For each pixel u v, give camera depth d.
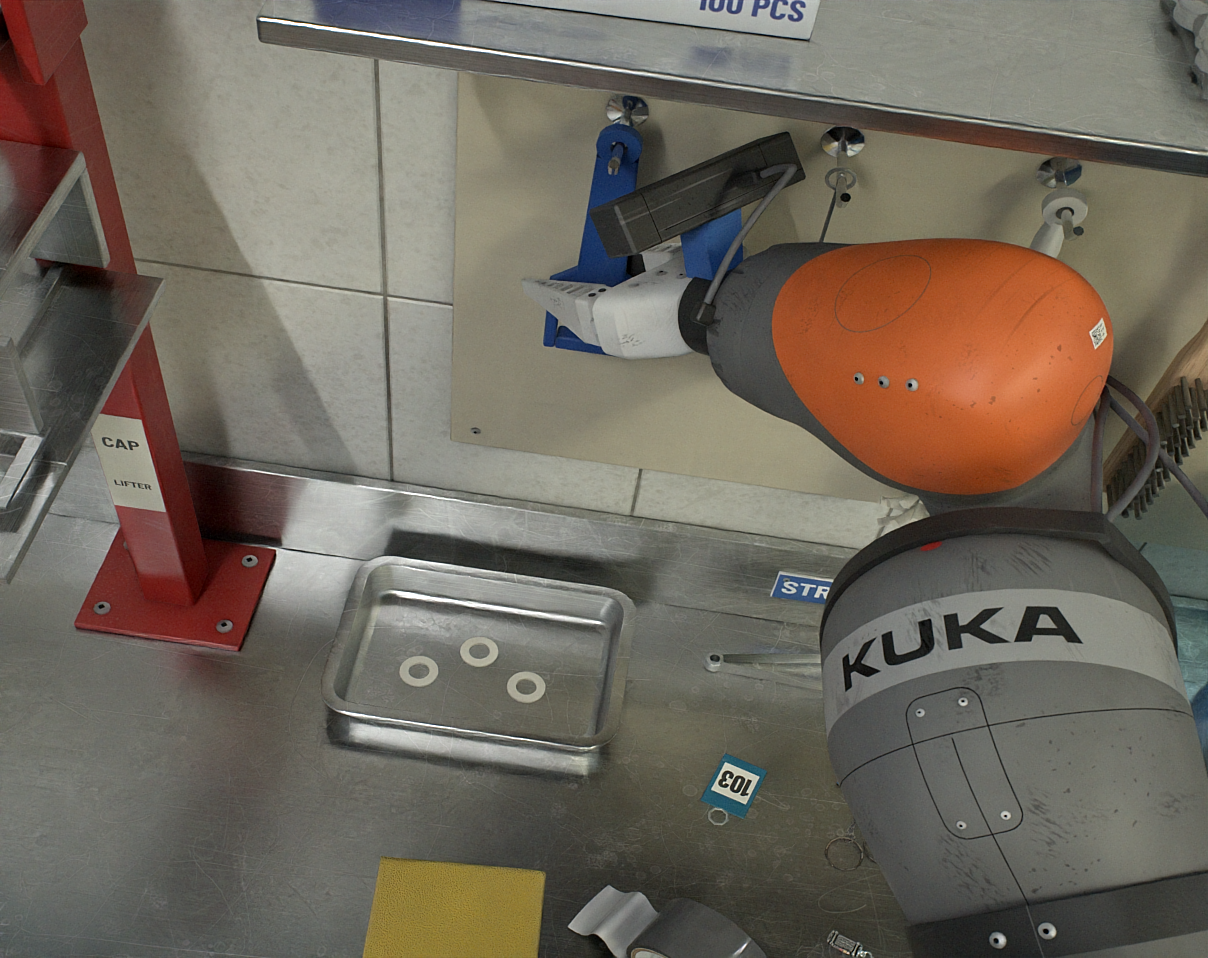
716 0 0.604
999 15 0.644
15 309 0.845
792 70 0.601
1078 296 0.604
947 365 0.600
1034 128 0.590
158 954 1.026
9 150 0.788
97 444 1.029
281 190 0.933
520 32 0.602
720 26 0.615
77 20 0.755
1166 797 0.494
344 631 1.174
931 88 0.601
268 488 1.196
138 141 0.913
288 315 1.033
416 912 1.057
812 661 1.235
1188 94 0.615
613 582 1.248
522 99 0.832
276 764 1.133
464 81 0.827
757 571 1.205
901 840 0.515
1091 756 0.488
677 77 0.592
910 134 0.600
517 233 0.921
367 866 1.084
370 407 1.110
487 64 0.597
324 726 1.159
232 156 0.914
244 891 1.062
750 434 1.059
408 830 1.106
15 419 0.757
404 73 0.843
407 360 1.058
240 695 1.171
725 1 0.604
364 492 1.183
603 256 0.866
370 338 1.042
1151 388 0.964
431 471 1.170
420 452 1.150
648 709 1.196
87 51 0.859
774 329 0.689
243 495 1.210
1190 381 0.892
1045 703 0.493
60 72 0.764
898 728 0.510
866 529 1.159
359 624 1.200
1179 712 0.512
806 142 0.832
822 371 0.654
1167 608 0.551
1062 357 0.596
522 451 1.132
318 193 0.931
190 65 0.858
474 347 1.018
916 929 0.527
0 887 1.048
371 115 0.872
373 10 0.603
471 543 1.226
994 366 0.593
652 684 1.212
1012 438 0.607
